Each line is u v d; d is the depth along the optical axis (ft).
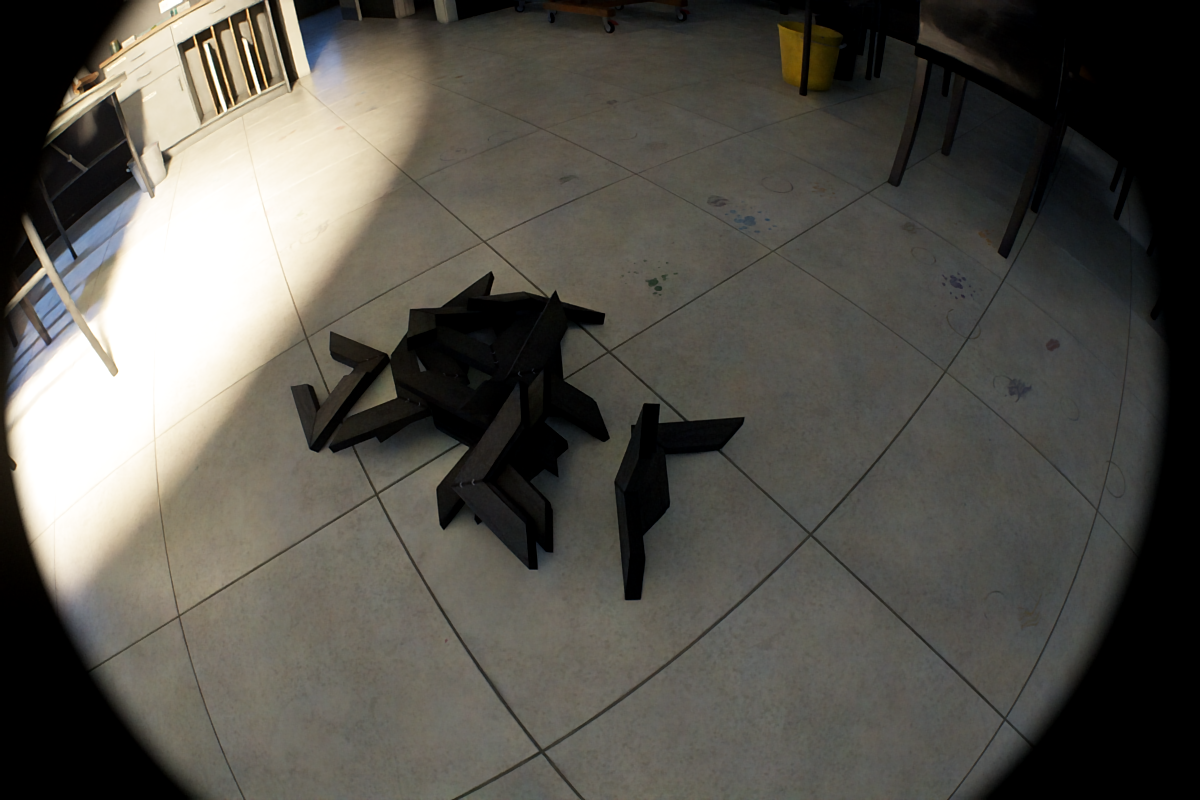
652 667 1.841
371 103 6.761
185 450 2.697
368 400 2.876
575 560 2.187
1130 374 2.410
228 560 2.192
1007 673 1.467
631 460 2.133
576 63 6.887
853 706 1.591
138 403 3.023
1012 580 1.768
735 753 1.552
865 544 2.073
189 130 7.553
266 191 5.150
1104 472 1.981
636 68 6.532
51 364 3.596
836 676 1.697
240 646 1.872
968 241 3.545
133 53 5.597
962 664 1.578
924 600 1.833
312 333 3.320
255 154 6.240
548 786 1.522
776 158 4.469
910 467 2.297
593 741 1.647
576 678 1.833
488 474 2.274
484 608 2.056
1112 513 1.790
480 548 2.249
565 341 3.063
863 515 2.170
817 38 5.231
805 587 1.988
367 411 2.571
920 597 1.847
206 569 2.145
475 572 2.171
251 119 7.897
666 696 1.752
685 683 1.781
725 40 7.713
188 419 2.875
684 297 3.240
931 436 2.397
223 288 3.880
